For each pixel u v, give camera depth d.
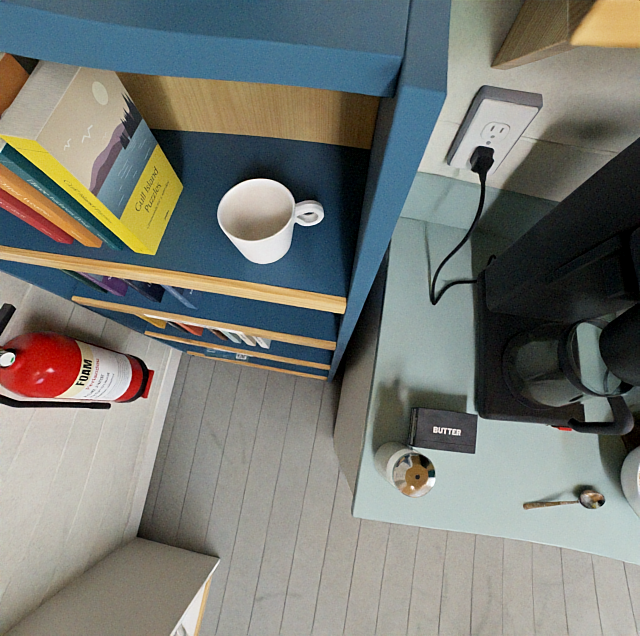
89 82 0.246
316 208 0.346
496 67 0.307
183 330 0.952
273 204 0.383
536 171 0.436
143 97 0.414
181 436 1.331
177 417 1.354
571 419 0.418
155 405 1.271
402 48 0.119
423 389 0.510
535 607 1.140
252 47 0.123
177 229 0.413
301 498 1.263
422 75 0.114
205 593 1.055
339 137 0.441
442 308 0.550
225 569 1.179
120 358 0.785
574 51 0.292
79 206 0.317
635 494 0.411
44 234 0.414
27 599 0.760
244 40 0.121
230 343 0.980
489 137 0.376
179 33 0.122
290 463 1.304
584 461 0.474
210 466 1.297
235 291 0.400
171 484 1.272
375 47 0.119
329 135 0.440
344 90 0.136
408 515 0.455
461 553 1.195
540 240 0.370
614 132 0.358
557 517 0.451
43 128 0.218
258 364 1.323
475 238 0.591
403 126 0.130
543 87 0.325
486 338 0.496
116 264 0.399
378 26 0.123
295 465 1.302
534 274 0.378
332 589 1.160
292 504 1.256
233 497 1.261
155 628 0.784
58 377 0.567
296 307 0.655
